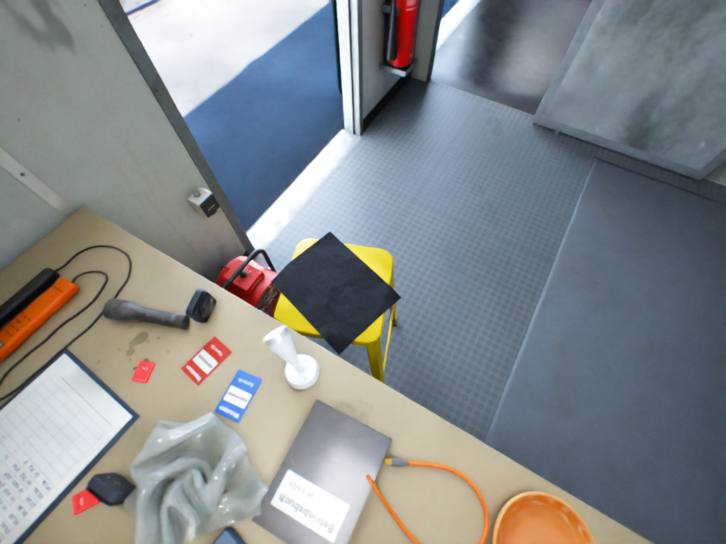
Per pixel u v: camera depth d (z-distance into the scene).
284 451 0.596
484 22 2.663
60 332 0.696
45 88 0.694
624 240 1.705
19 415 0.617
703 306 1.539
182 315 0.686
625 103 1.777
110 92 0.798
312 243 0.919
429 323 1.501
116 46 0.767
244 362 0.669
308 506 0.547
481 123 2.115
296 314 0.823
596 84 1.776
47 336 0.692
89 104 0.773
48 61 0.679
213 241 1.349
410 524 0.548
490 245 1.694
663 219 1.768
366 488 0.559
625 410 1.332
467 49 2.490
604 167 1.938
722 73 1.505
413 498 0.565
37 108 0.697
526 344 1.454
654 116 1.756
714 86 1.551
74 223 0.823
